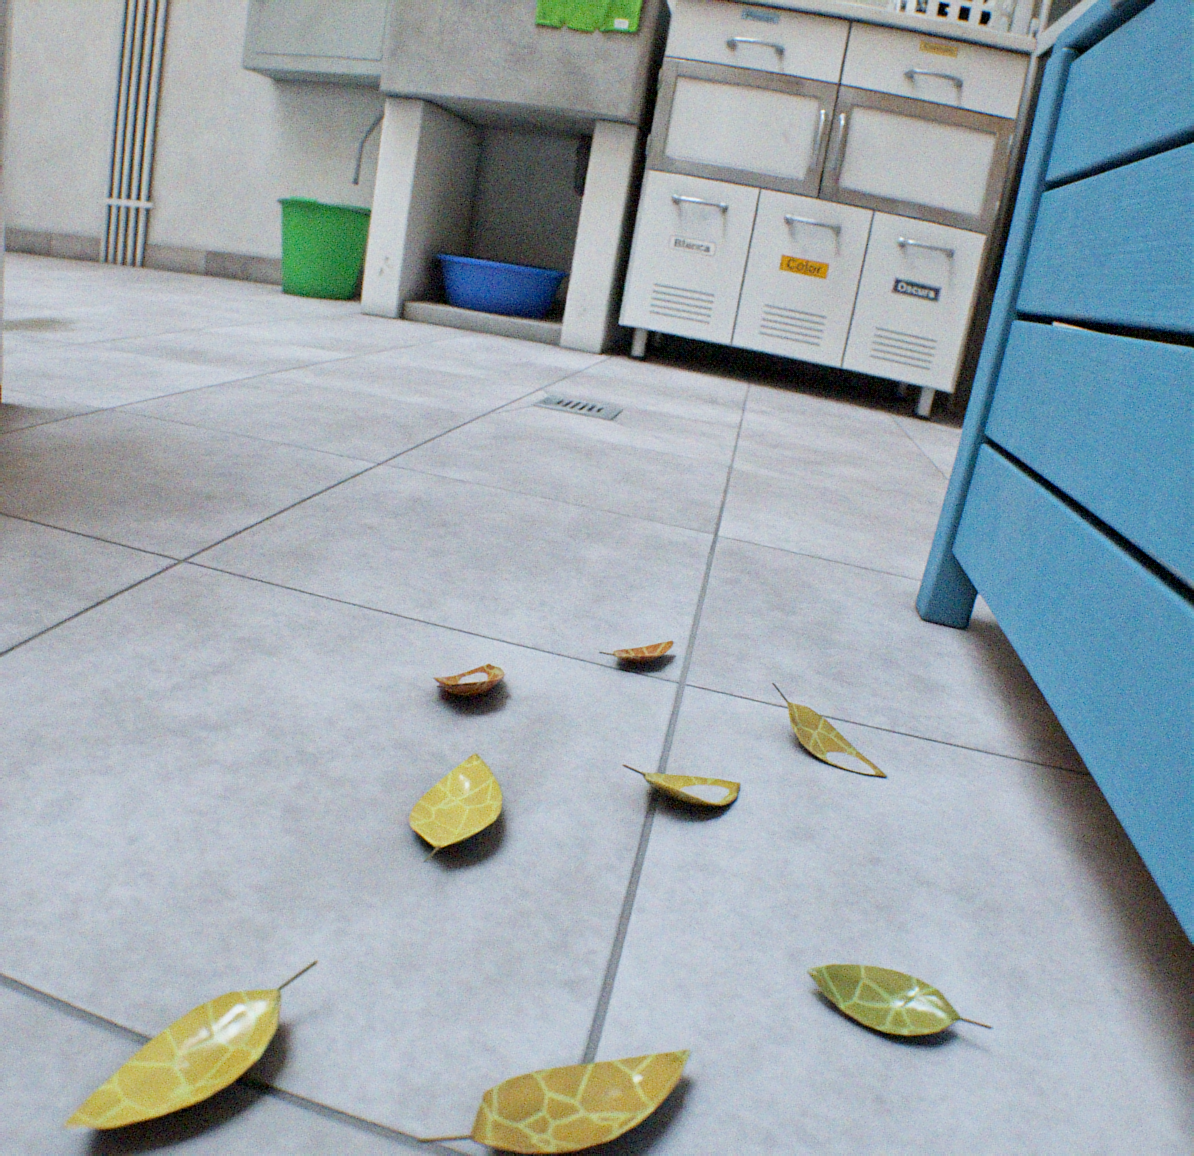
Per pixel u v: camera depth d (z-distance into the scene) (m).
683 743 0.468
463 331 2.223
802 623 0.664
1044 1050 0.291
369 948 0.297
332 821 0.359
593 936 0.322
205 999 0.261
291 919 0.302
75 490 0.680
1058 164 0.570
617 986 0.299
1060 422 0.494
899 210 1.930
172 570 0.567
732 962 0.318
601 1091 0.254
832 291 2.013
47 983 0.252
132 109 2.721
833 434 1.599
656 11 1.894
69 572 0.536
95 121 2.783
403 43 1.999
